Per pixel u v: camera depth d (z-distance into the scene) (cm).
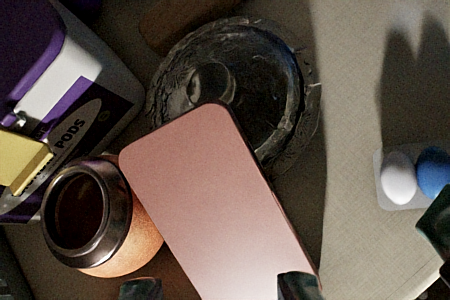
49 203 26.7
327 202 27.7
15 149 25.6
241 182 23.4
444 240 14.3
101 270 25.9
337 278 26.2
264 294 25.5
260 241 24.4
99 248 24.4
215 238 24.7
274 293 25.4
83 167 25.8
